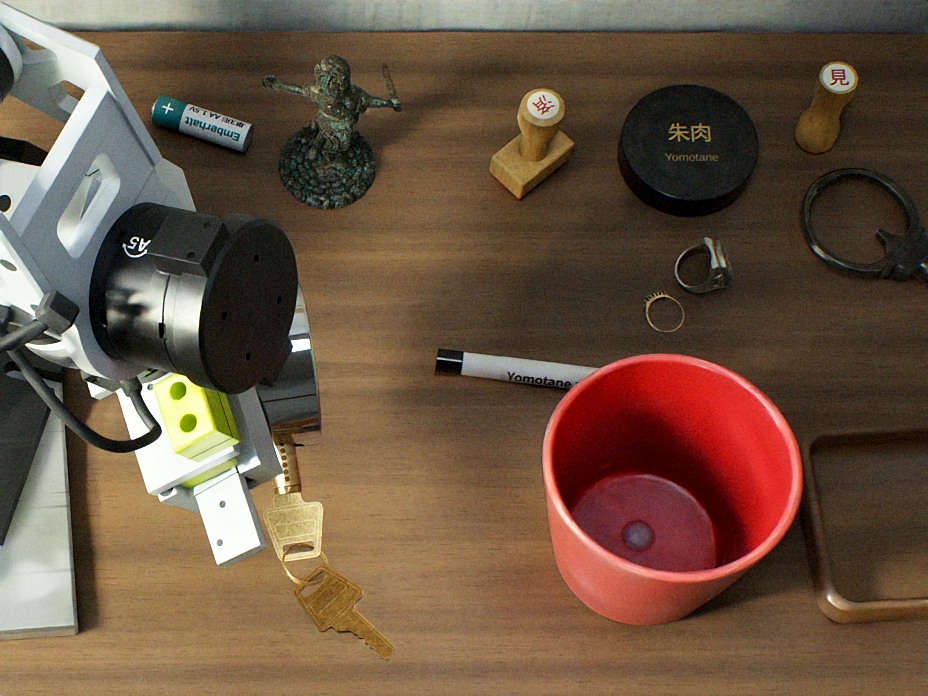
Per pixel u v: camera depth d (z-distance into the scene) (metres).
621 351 1.233
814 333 1.235
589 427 1.151
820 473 1.200
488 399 1.224
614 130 1.284
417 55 1.305
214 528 1.019
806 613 1.176
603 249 1.256
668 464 1.190
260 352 0.910
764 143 1.279
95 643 1.178
